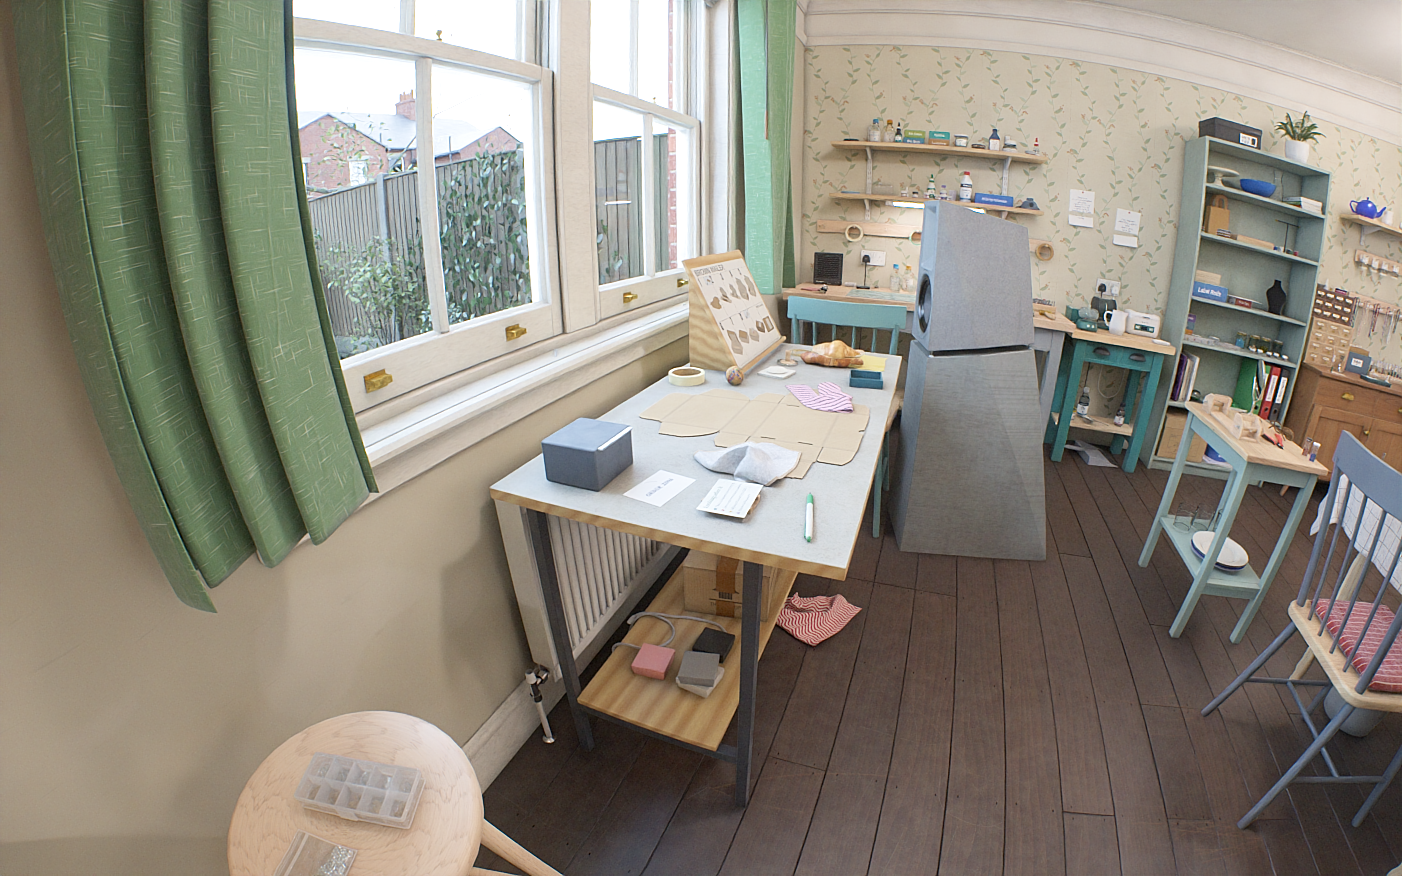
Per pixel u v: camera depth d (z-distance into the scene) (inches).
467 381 41.07
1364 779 24.29
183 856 16.03
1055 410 113.69
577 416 51.80
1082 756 43.03
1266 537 74.36
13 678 10.03
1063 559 74.91
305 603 26.02
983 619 64.08
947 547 77.45
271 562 17.61
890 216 116.86
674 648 50.05
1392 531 29.77
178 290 12.68
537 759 45.81
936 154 107.63
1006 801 40.06
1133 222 96.10
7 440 10.40
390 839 15.69
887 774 45.27
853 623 64.90
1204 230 87.46
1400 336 72.06
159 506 12.69
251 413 16.88
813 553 28.37
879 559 77.40
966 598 68.21
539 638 45.21
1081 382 113.77
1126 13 76.00
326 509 19.88
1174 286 94.63
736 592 52.78
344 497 21.24
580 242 52.08
